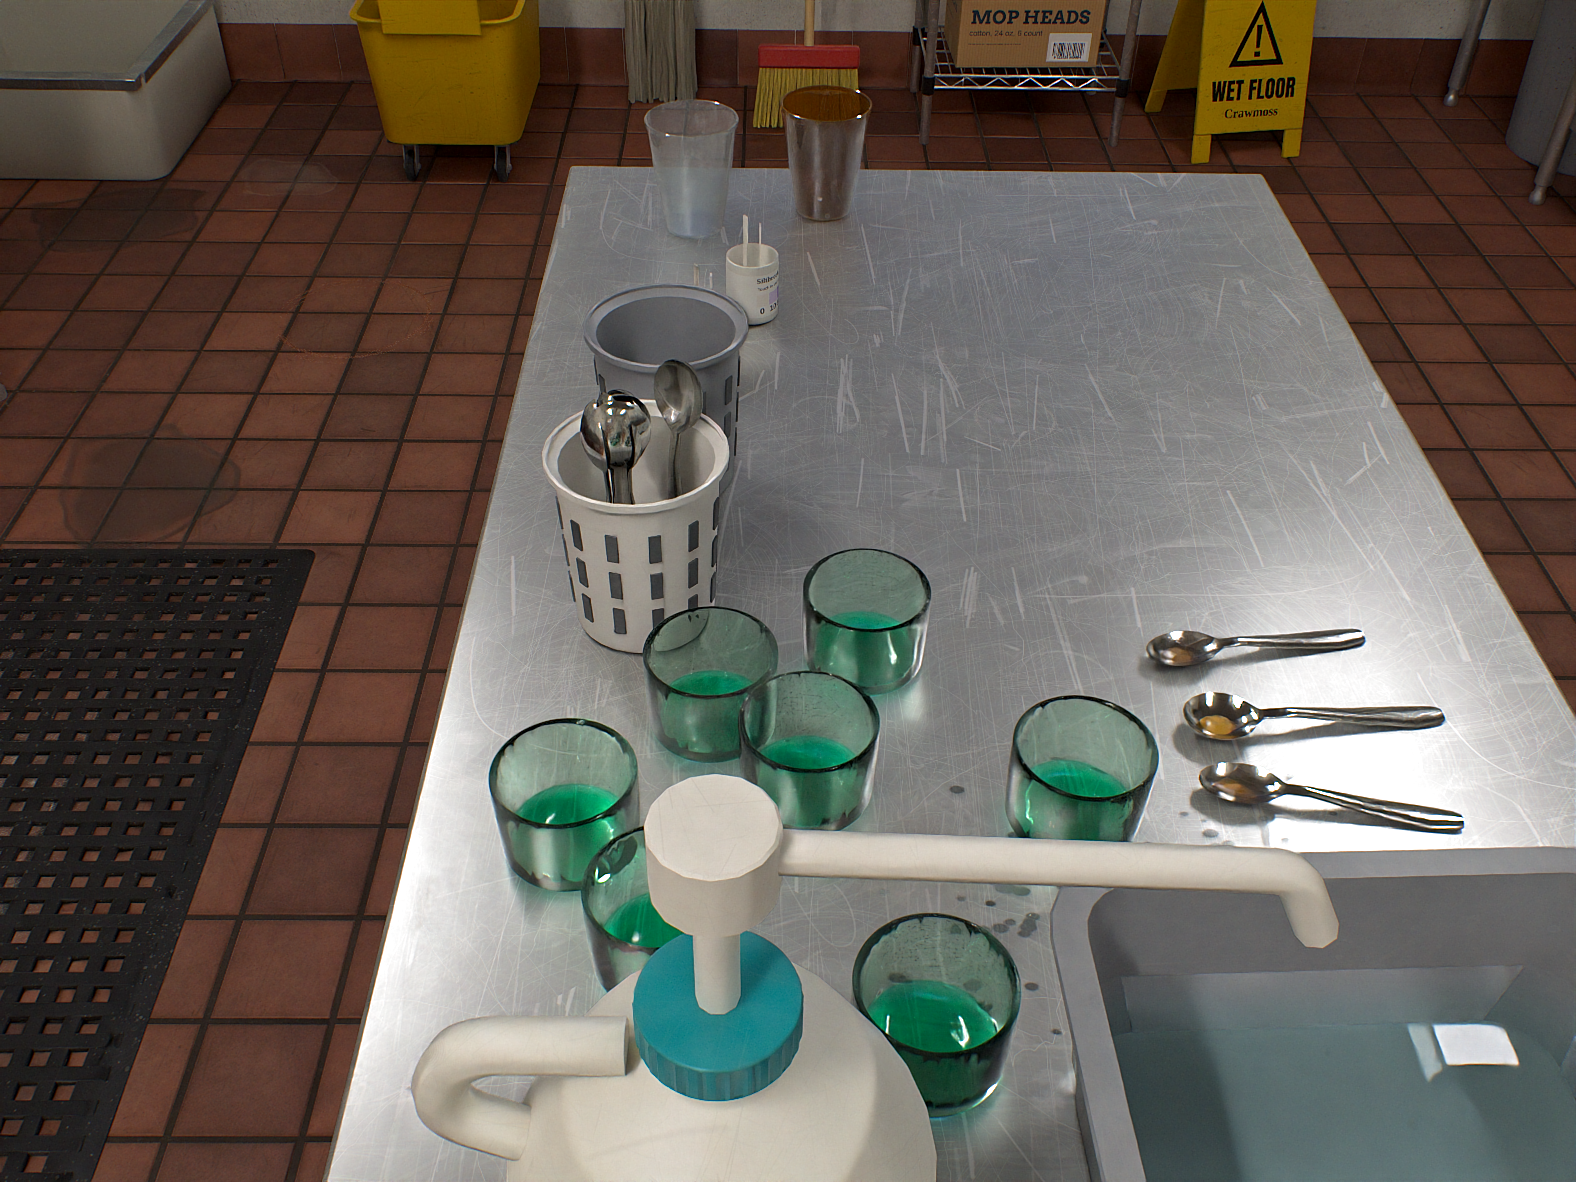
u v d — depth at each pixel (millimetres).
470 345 2993
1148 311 1354
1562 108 3419
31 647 2279
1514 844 878
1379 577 1066
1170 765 922
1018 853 407
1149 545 1090
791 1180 453
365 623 2347
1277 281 1401
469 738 930
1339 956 725
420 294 3147
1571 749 938
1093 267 1416
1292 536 1101
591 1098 471
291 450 2704
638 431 899
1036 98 4012
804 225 1473
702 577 974
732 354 1040
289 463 2673
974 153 3736
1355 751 934
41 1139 1663
